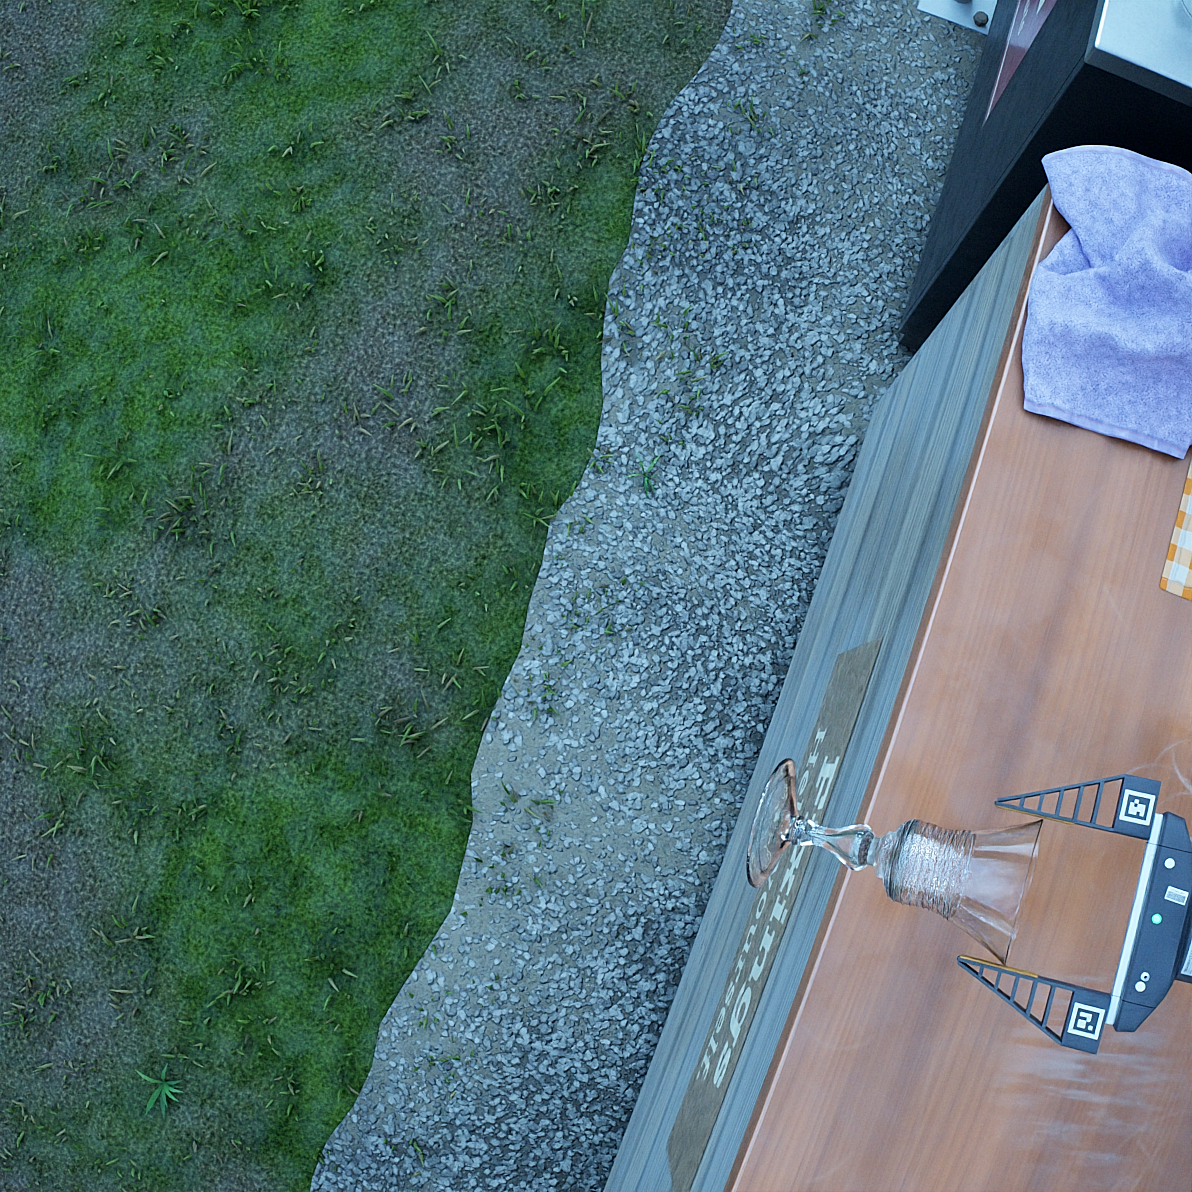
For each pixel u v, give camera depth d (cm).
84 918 174.7
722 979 130.4
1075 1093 88.4
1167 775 91.7
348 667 180.1
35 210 189.5
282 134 191.4
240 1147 170.5
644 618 181.2
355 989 174.0
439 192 190.1
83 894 175.2
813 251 189.1
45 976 173.4
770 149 191.3
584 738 178.8
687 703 179.6
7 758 177.7
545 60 193.4
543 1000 173.8
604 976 174.3
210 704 179.2
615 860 176.6
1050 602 93.4
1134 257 89.0
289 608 181.2
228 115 191.8
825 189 190.5
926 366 138.9
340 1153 170.4
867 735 101.9
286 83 192.6
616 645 180.6
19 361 186.0
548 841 176.8
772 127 191.9
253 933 174.8
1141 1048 88.9
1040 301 93.8
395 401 185.5
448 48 193.6
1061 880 90.6
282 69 193.0
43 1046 172.0
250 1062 172.3
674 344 186.8
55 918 174.6
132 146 191.1
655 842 176.9
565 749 178.6
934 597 93.9
